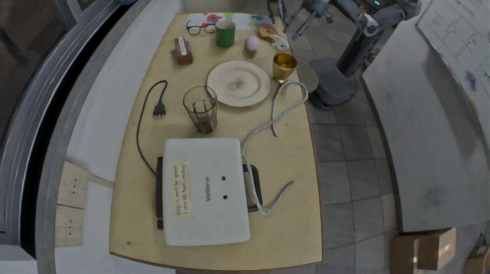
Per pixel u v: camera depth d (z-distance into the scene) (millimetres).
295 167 479
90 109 319
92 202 308
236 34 729
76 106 243
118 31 340
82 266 208
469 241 808
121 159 445
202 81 589
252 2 918
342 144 1371
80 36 293
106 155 388
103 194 358
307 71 1053
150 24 561
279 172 470
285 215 419
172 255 349
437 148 787
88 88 273
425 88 889
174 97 552
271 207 418
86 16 317
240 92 573
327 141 1371
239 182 368
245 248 376
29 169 166
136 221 375
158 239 363
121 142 466
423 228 770
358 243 1005
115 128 433
